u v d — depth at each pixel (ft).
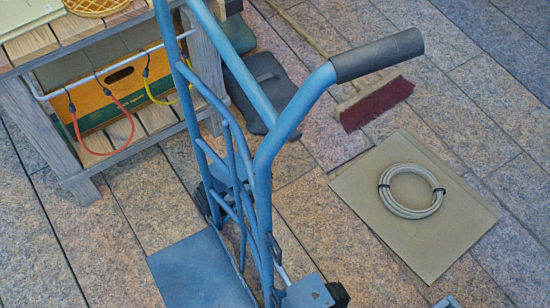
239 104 5.984
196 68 5.012
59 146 4.592
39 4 3.566
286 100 5.890
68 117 4.797
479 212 5.467
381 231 5.352
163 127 5.228
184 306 4.999
